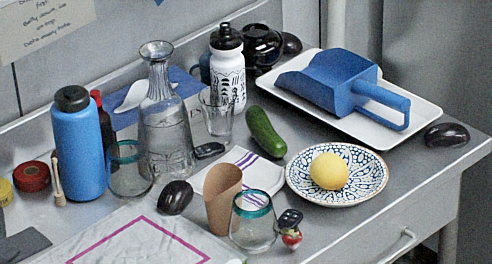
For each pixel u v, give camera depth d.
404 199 2.448
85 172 2.416
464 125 2.627
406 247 2.467
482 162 3.117
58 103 2.344
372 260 2.476
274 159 2.555
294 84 2.689
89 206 2.453
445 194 2.568
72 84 2.608
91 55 2.611
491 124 3.035
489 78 2.973
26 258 2.334
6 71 2.472
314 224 2.384
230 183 2.369
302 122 2.658
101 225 2.401
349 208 2.419
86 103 2.354
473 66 2.995
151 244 2.350
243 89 2.659
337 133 2.621
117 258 2.322
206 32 2.785
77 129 2.356
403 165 2.523
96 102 2.461
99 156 2.423
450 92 3.094
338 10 3.005
